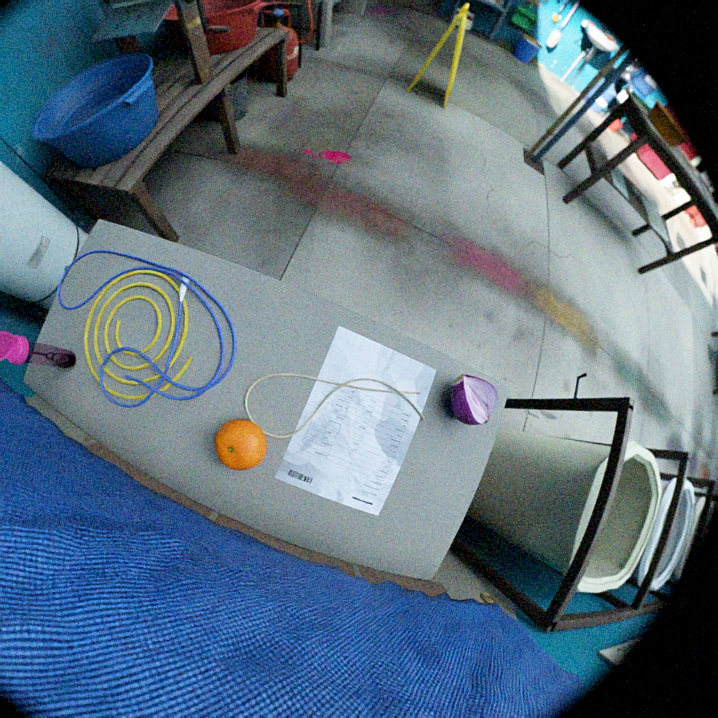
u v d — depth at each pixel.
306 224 1.070
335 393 0.376
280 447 0.366
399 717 0.068
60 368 0.381
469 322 1.010
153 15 0.426
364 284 1.030
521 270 1.051
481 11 1.321
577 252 1.081
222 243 1.058
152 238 0.414
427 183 1.115
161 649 0.086
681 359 0.982
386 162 1.131
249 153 1.136
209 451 0.364
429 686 0.096
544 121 1.279
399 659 0.118
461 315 1.014
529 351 0.992
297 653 0.112
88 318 0.388
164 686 0.067
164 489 0.344
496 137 1.201
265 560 0.216
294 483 0.358
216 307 0.395
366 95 1.224
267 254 1.049
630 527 0.274
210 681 0.078
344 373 0.380
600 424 0.932
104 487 0.210
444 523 0.345
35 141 0.610
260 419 0.371
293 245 1.055
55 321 0.394
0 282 0.538
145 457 0.362
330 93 1.222
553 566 0.298
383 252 1.052
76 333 0.390
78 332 0.390
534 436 0.518
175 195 1.101
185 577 0.143
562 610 0.187
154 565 0.146
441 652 0.128
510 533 0.420
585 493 0.274
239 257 1.047
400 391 0.370
